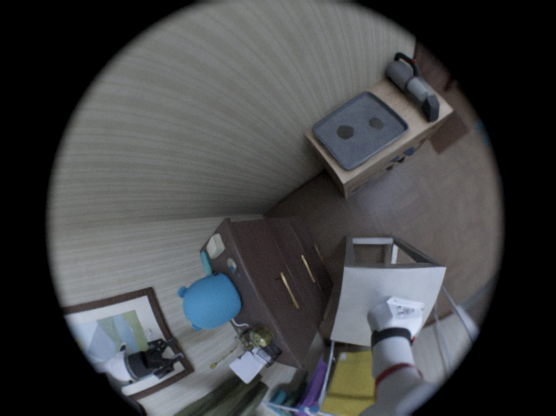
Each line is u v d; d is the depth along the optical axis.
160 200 0.384
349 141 0.339
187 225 0.624
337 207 0.889
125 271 0.255
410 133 0.192
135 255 0.322
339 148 0.366
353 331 0.308
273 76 0.183
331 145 0.382
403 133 0.199
